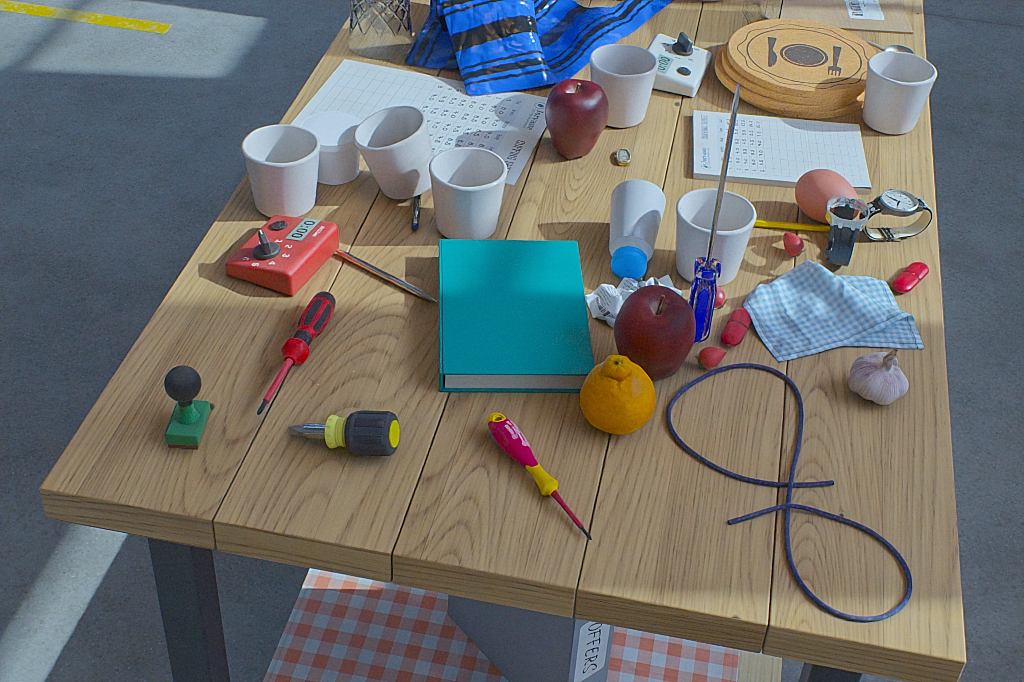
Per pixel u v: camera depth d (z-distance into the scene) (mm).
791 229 1568
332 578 1952
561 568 1163
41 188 3170
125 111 3449
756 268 1508
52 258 2968
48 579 2292
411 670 1837
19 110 3427
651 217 1487
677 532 1201
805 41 1844
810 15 1986
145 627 2226
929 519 1228
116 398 1298
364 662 1843
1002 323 2956
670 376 1354
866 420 1326
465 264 1446
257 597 2284
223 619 2246
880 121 1731
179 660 1432
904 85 1684
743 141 1698
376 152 1513
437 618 1906
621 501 1227
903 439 1308
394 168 1529
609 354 1383
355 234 1521
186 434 1240
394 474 1239
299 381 1329
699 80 1798
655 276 1488
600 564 1169
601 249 1522
